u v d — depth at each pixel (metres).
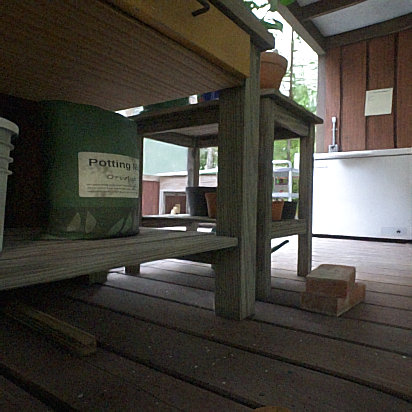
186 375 0.512
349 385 0.489
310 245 1.213
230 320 0.756
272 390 0.473
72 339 0.585
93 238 0.680
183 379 0.509
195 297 0.935
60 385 0.478
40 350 0.588
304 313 0.813
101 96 0.854
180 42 0.572
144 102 0.900
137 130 1.227
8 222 0.962
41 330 0.654
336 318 0.779
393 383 0.498
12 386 0.479
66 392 0.462
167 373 0.528
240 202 0.755
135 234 0.793
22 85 0.775
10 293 0.945
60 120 0.665
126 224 0.725
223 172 0.783
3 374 0.527
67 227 0.667
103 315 0.779
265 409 0.426
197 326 0.717
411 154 2.274
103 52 0.598
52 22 0.498
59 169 0.671
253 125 0.787
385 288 1.060
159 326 0.715
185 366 0.540
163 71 0.684
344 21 2.948
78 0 0.443
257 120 0.803
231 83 0.748
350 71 3.134
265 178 0.924
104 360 0.556
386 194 2.338
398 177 2.298
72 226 0.667
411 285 1.101
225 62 0.655
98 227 0.679
